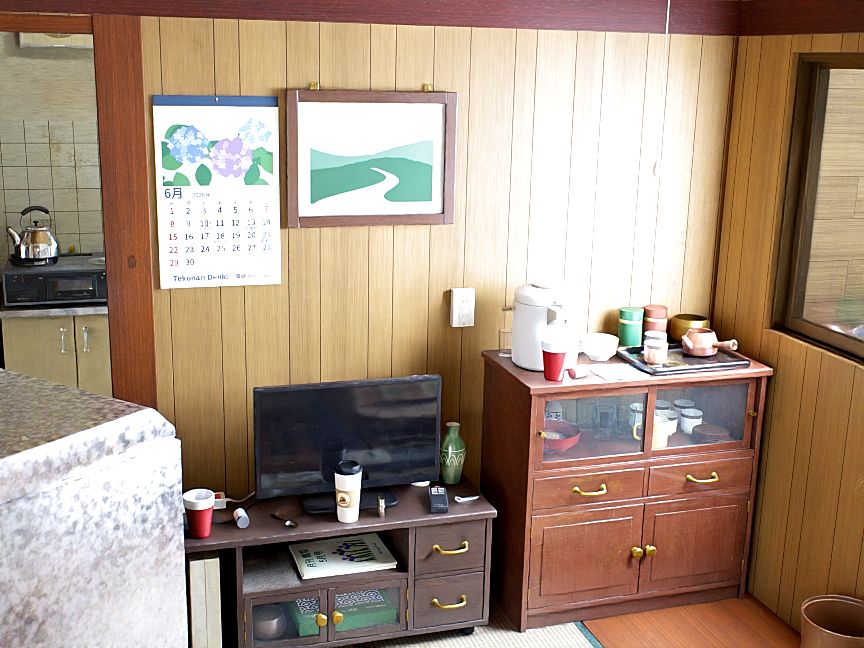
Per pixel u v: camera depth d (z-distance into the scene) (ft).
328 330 10.637
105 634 7.307
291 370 10.620
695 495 10.902
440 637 10.528
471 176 10.705
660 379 10.375
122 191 9.681
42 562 6.741
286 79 9.913
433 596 10.264
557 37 10.626
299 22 9.824
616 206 11.285
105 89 9.426
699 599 11.304
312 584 9.839
